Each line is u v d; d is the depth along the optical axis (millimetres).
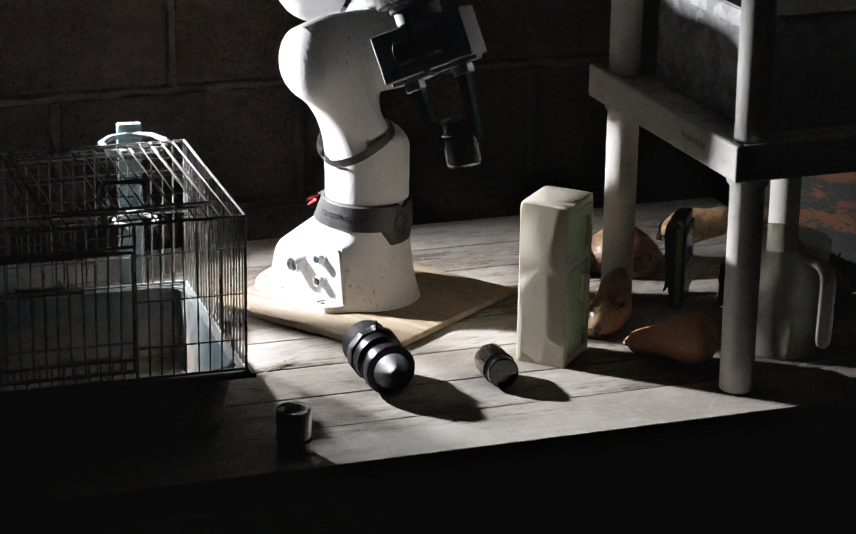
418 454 2887
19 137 4019
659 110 3133
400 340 3209
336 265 3297
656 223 3712
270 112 4152
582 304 3184
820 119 3065
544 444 2938
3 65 3974
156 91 4068
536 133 4330
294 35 3183
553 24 4277
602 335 3248
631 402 3047
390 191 3277
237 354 2932
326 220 3302
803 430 3055
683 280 3354
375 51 2926
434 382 3102
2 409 2829
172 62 4058
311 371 3127
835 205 3680
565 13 4279
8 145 4016
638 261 3466
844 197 3670
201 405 2906
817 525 3831
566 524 4590
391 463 2877
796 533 3169
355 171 3259
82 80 4025
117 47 4028
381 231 3284
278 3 4098
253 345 3209
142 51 4044
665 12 3225
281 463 2855
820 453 3804
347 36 3182
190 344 2862
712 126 3066
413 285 3345
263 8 4092
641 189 4433
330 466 2852
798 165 2985
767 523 3204
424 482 2899
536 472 4538
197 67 4085
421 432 2947
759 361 3187
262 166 4177
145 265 3493
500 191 4340
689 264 3386
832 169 3004
